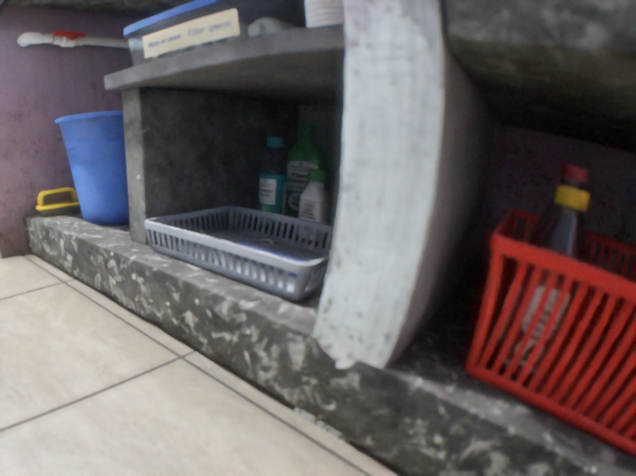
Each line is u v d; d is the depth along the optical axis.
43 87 0.908
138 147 0.604
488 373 0.243
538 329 0.202
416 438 0.273
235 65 0.373
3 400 0.472
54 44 0.865
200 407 0.439
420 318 0.316
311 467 0.332
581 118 0.192
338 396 0.348
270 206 0.721
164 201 0.665
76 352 0.574
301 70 0.369
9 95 0.871
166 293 0.566
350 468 0.321
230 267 0.546
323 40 0.260
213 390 0.467
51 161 1.014
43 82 0.901
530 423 0.191
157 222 0.649
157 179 0.638
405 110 0.207
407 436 0.282
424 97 0.190
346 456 0.337
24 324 0.670
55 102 0.944
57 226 0.886
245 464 0.350
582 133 0.258
